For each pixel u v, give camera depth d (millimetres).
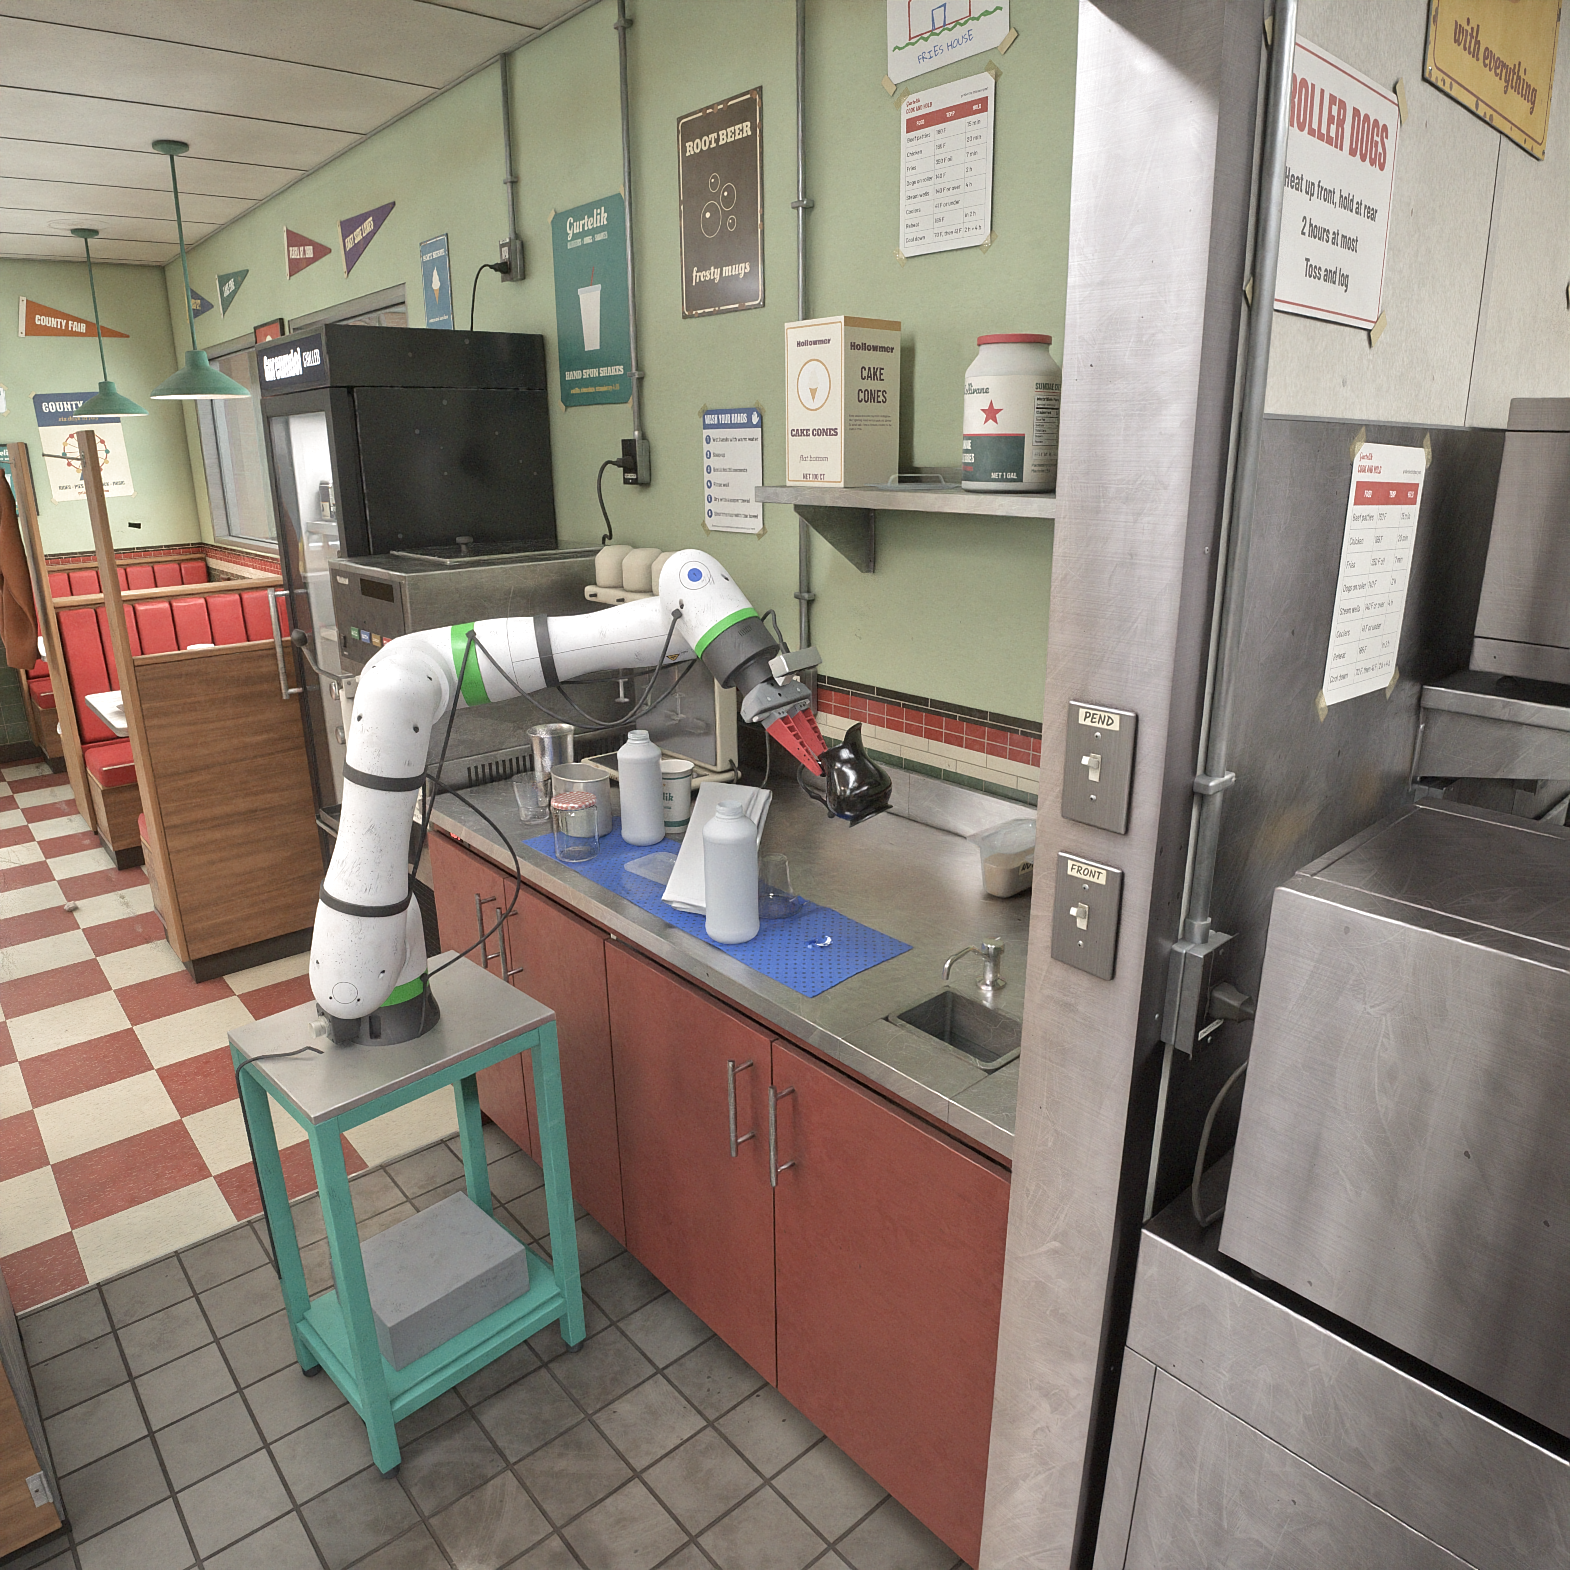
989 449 1703
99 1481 1699
